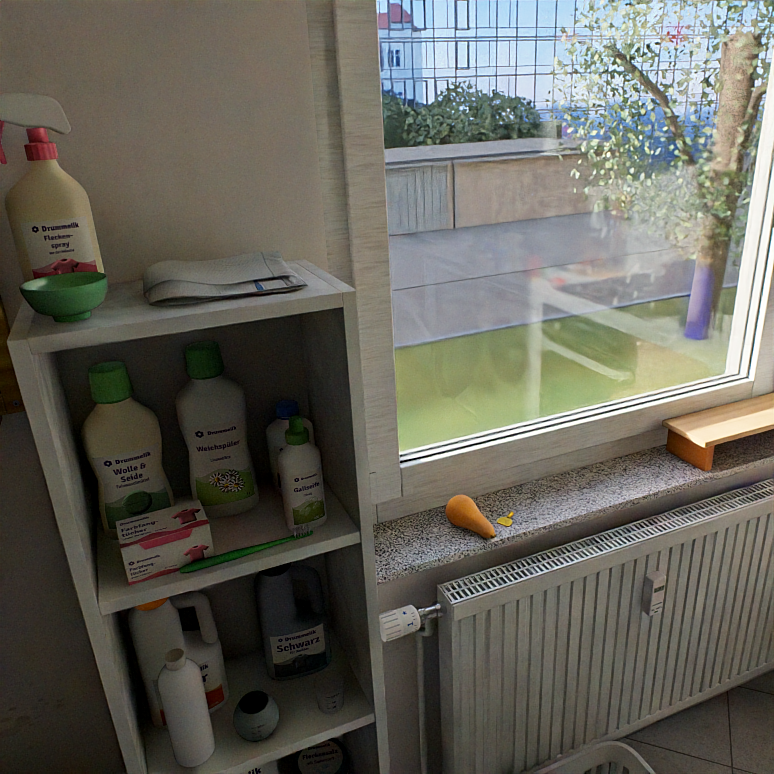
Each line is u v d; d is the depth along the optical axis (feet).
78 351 3.181
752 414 5.490
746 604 5.574
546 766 5.236
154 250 3.215
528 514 4.812
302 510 3.201
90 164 2.992
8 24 2.717
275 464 3.519
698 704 6.465
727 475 5.270
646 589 4.941
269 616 3.728
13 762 3.834
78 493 2.940
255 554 3.106
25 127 2.854
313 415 3.681
